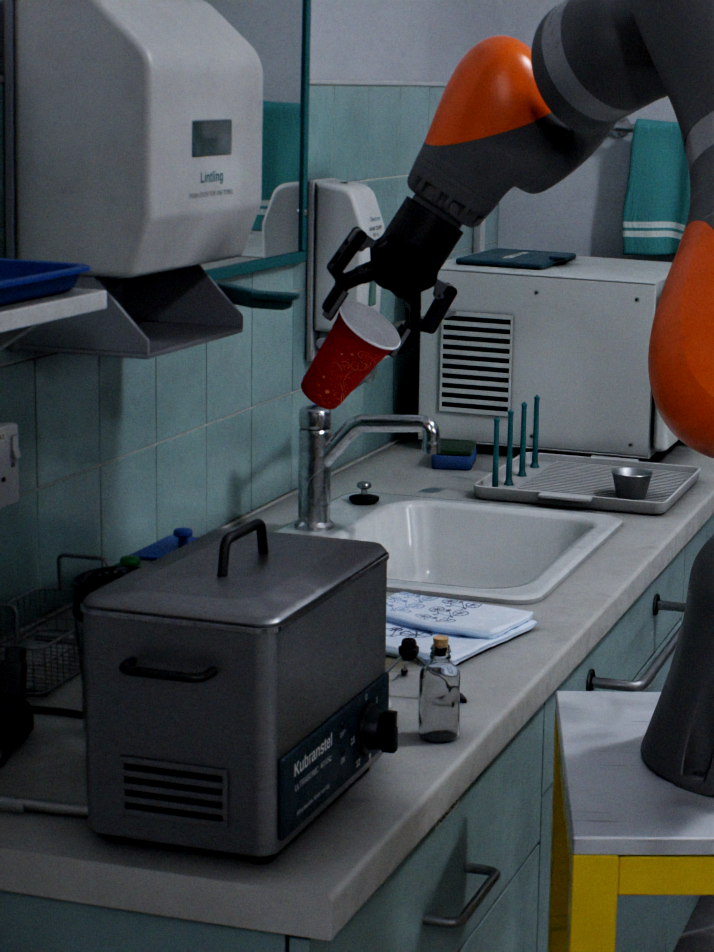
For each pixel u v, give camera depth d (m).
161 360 2.399
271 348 2.736
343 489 2.911
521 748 2.099
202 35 2.094
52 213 1.986
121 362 2.295
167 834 1.533
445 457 3.086
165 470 2.438
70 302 1.703
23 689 1.683
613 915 1.567
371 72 3.046
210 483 2.575
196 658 1.496
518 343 3.170
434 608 2.248
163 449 2.427
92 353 2.022
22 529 2.100
